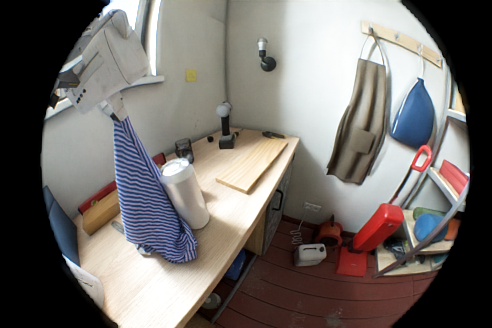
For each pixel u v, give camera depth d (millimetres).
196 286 142
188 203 206
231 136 620
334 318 344
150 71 407
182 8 305
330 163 741
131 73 68
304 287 634
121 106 113
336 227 867
